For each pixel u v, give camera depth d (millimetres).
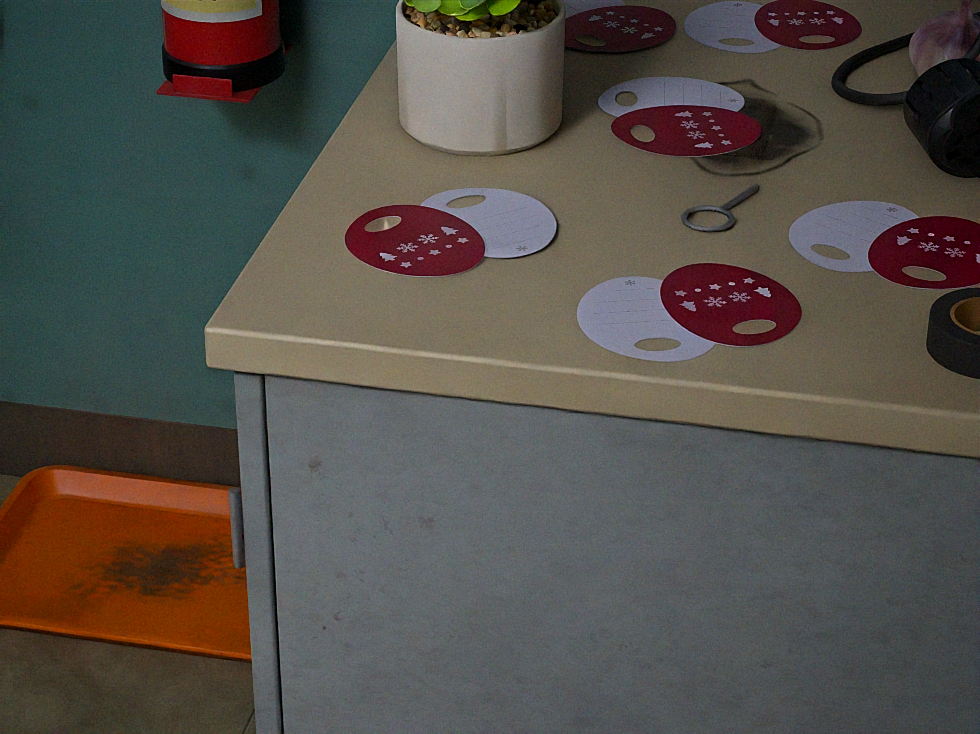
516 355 1132
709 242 1239
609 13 1520
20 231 2432
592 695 1227
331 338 1147
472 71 1300
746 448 1128
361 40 2233
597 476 1155
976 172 1300
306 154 2310
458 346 1140
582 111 1388
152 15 2269
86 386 2517
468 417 1154
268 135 2309
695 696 1212
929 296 1187
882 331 1154
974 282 1198
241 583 2418
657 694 1217
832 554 1148
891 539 1136
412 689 1252
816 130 1365
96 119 2343
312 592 1233
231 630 2347
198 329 2446
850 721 1198
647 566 1176
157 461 2547
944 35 1404
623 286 1194
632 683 1217
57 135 2362
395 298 1183
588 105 1396
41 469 2559
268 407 1178
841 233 1247
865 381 1112
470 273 1207
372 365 1145
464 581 1207
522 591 1202
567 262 1218
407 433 1167
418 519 1193
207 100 2304
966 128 1285
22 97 2349
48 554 2463
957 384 1109
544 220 1255
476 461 1167
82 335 2483
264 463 1200
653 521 1161
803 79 1432
